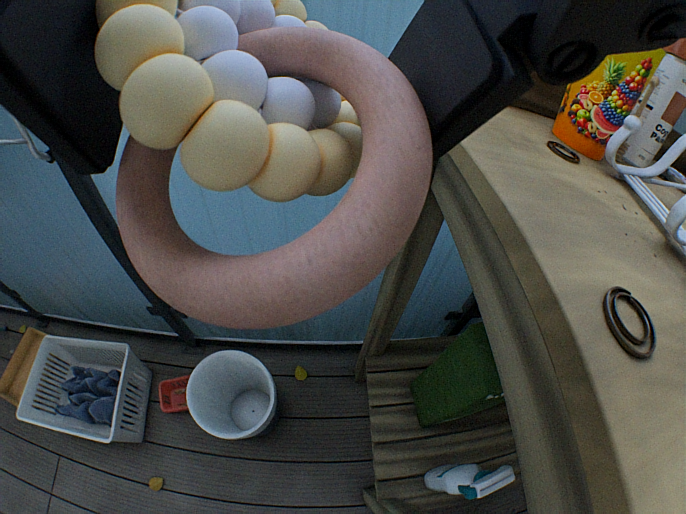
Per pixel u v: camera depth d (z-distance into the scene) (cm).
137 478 54.2
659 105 16.9
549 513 8.3
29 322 78.8
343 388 85.0
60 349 66.2
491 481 28.5
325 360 91.2
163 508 50.2
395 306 49.6
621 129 15.4
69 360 69.7
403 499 44.5
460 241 23.2
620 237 11.8
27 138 24.7
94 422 58.4
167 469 58.8
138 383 75.3
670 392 5.6
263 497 58.7
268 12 5.1
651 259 10.8
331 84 5.2
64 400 61.9
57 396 59.3
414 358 68.3
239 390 78.0
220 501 55.7
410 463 50.2
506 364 15.4
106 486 49.3
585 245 10.8
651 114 18.2
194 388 57.3
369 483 64.2
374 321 57.0
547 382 11.4
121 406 56.1
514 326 15.1
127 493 50.0
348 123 6.5
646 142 20.1
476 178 15.0
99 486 48.5
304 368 88.6
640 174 16.5
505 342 15.9
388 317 52.7
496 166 14.8
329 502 59.7
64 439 54.3
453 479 36.9
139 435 61.3
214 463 63.4
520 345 14.3
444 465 48.7
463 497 44.0
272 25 5.7
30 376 50.6
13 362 61.5
